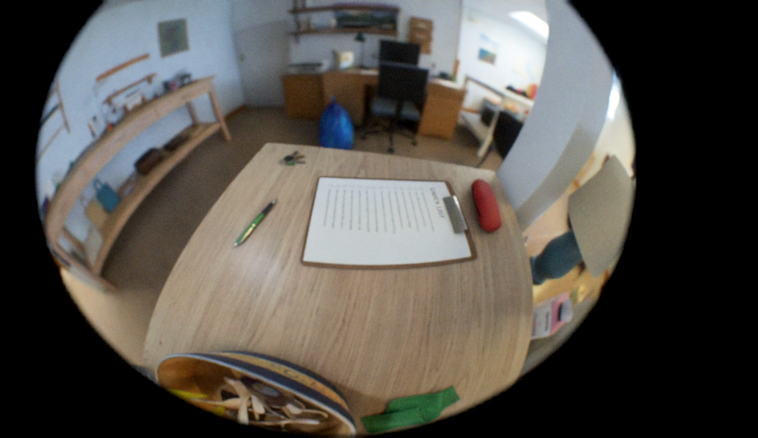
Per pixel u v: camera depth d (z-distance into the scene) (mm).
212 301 190
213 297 197
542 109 241
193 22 1175
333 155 494
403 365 114
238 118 2543
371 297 218
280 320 185
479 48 1969
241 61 2284
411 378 88
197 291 198
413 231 304
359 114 1971
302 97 2109
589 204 103
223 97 2334
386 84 1317
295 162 469
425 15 1378
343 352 145
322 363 128
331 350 148
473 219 316
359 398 64
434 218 323
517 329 92
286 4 1549
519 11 645
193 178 1471
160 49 977
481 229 293
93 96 430
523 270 192
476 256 246
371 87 2288
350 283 239
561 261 157
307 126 2203
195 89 1281
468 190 383
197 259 248
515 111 2190
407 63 1790
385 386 82
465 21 1689
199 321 152
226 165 1622
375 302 211
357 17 1612
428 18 1398
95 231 494
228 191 389
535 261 272
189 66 1515
